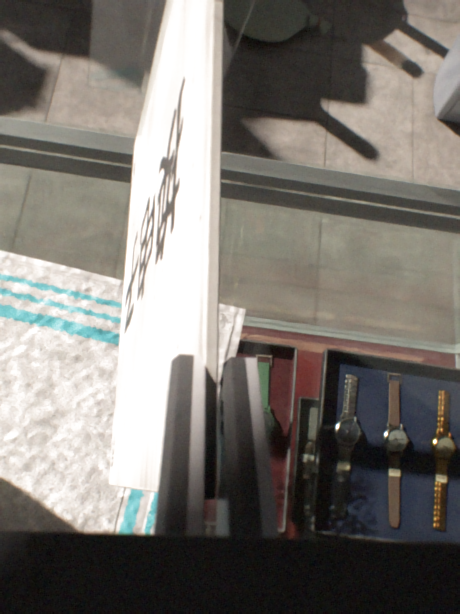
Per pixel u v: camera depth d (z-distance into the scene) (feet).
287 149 5.694
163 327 0.677
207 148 0.529
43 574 0.249
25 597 0.240
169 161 0.776
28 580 0.246
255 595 0.252
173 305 0.621
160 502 0.332
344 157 5.750
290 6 5.963
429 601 0.259
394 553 0.276
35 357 1.574
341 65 6.139
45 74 5.624
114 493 1.485
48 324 1.608
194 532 0.314
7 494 1.452
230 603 0.248
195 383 0.431
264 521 0.324
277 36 5.935
